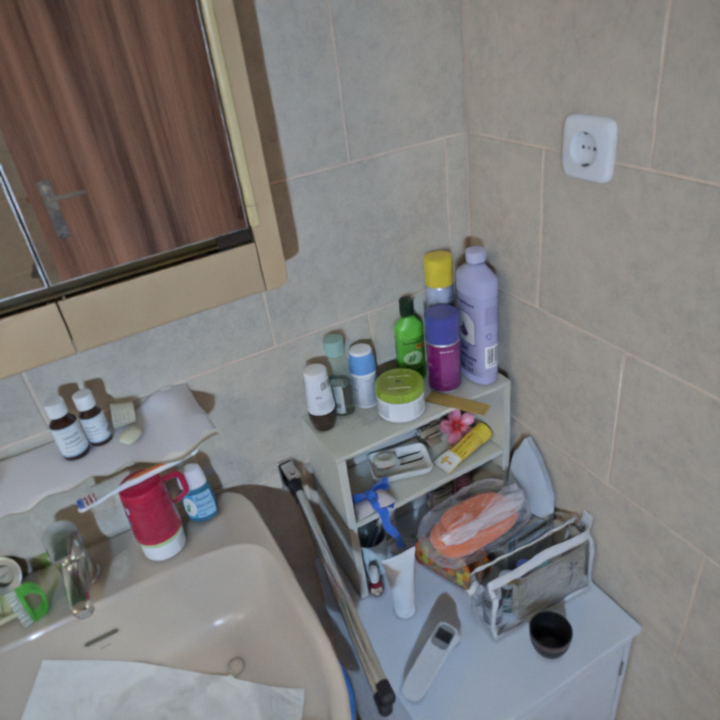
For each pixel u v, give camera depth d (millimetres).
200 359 923
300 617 843
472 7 869
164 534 897
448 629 1016
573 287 891
